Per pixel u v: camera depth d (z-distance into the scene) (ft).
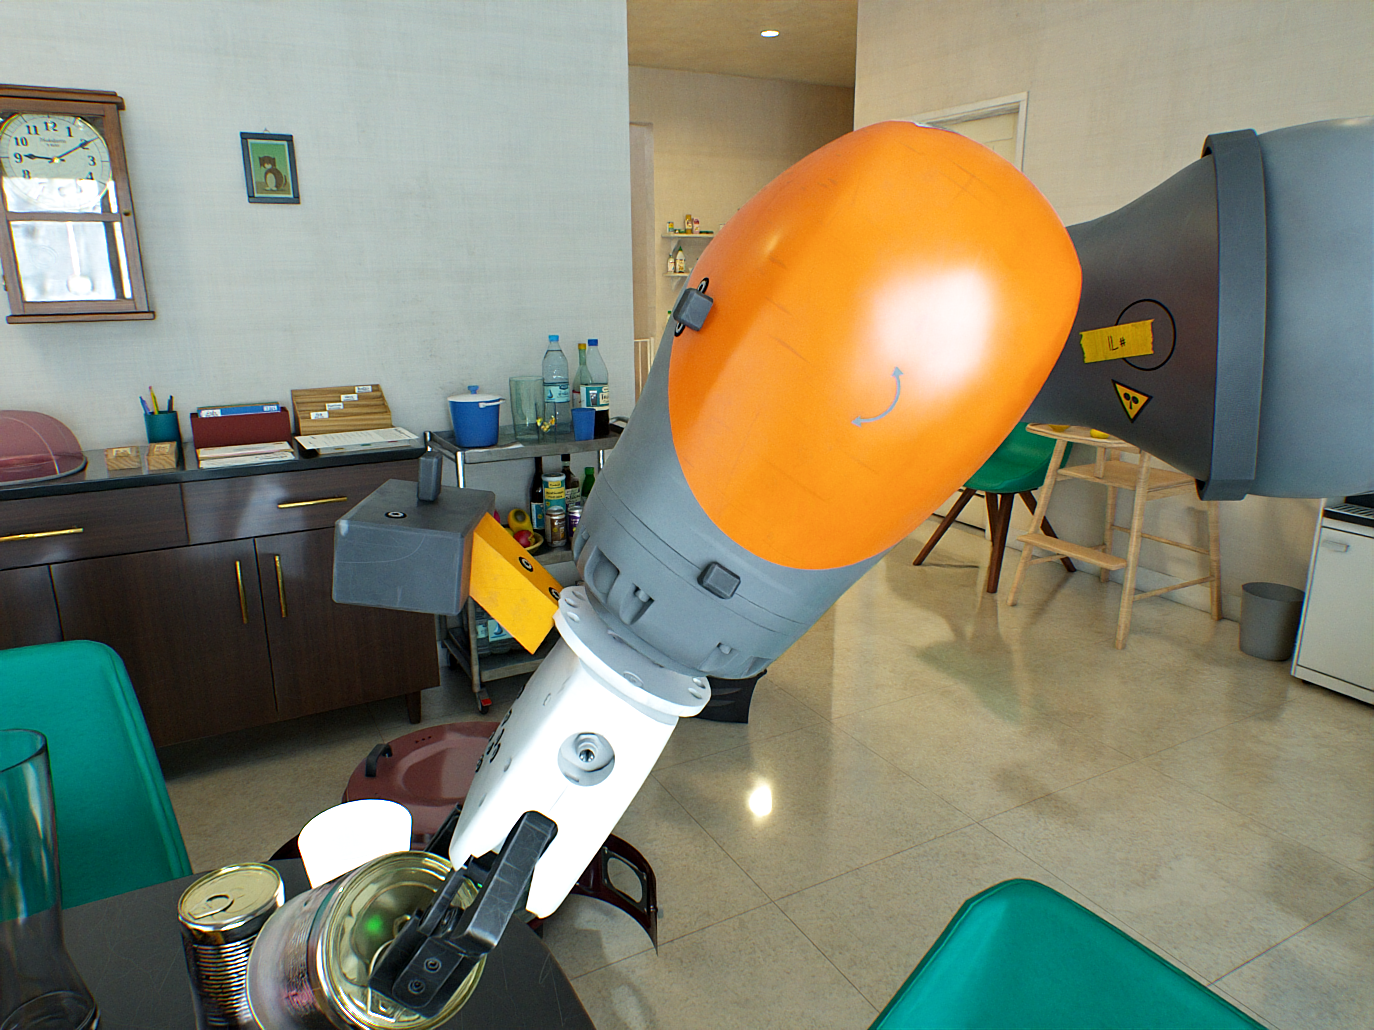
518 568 1.169
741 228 1.025
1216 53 10.844
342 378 9.228
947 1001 2.465
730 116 23.387
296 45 8.395
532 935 2.703
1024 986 2.338
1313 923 6.261
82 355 8.151
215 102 8.199
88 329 8.129
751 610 1.054
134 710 3.916
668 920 6.342
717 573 1.013
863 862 6.939
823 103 24.583
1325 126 1.015
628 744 1.104
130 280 7.867
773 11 17.320
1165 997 2.036
